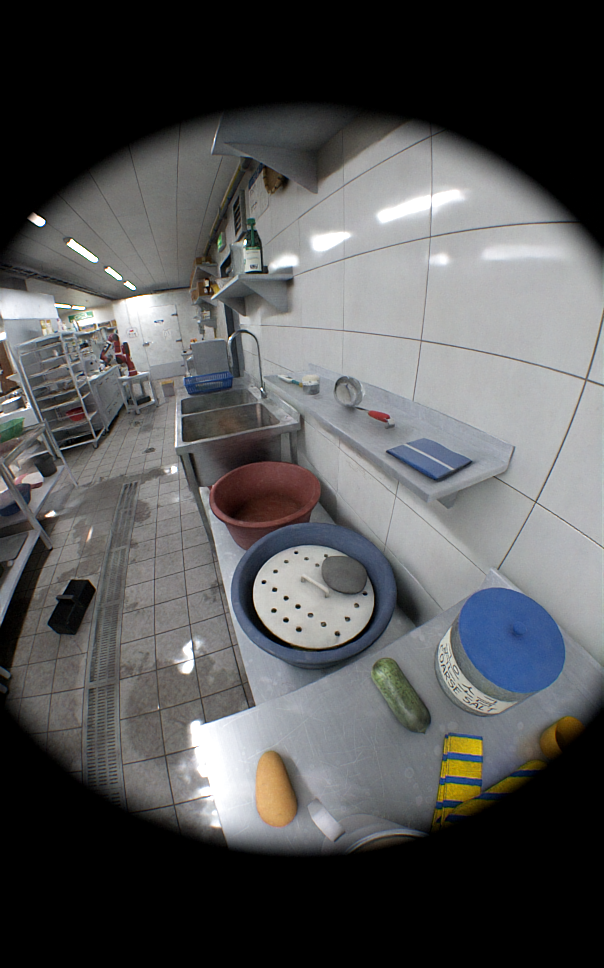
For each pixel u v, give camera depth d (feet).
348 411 2.551
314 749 1.170
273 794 0.892
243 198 4.993
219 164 4.430
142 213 6.297
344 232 2.522
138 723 3.045
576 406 1.177
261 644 2.157
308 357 4.239
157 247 10.182
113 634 4.235
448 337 1.857
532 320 1.259
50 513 7.229
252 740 1.210
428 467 1.581
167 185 4.963
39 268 8.140
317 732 1.246
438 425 2.166
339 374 3.448
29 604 4.516
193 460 4.707
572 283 0.975
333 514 4.871
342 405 2.602
